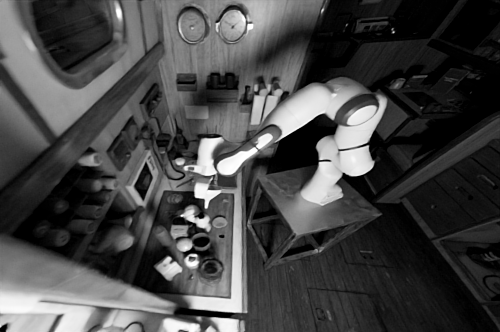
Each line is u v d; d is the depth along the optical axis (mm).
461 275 1482
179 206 1121
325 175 937
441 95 2090
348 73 2705
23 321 441
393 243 1763
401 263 1650
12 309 229
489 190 1347
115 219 949
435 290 1522
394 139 2293
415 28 2613
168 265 832
